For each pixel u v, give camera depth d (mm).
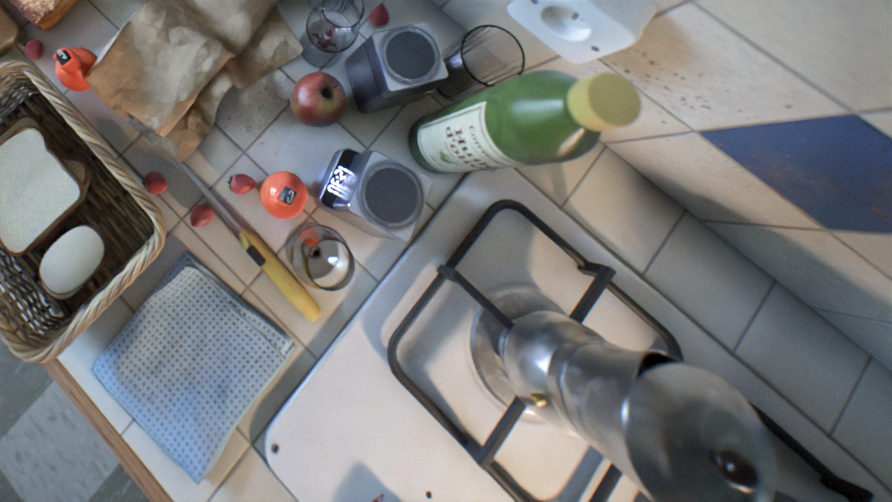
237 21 599
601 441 354
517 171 569
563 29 447
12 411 1254
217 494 483
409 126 583
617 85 306
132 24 565
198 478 468
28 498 1206
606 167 571
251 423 499
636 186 566
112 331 522
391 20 620
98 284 529
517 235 542
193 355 507
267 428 498
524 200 552
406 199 448
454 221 545
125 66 555
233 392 494
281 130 582
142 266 468
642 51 437
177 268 530
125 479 1216
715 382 332
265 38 609
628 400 331
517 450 487
